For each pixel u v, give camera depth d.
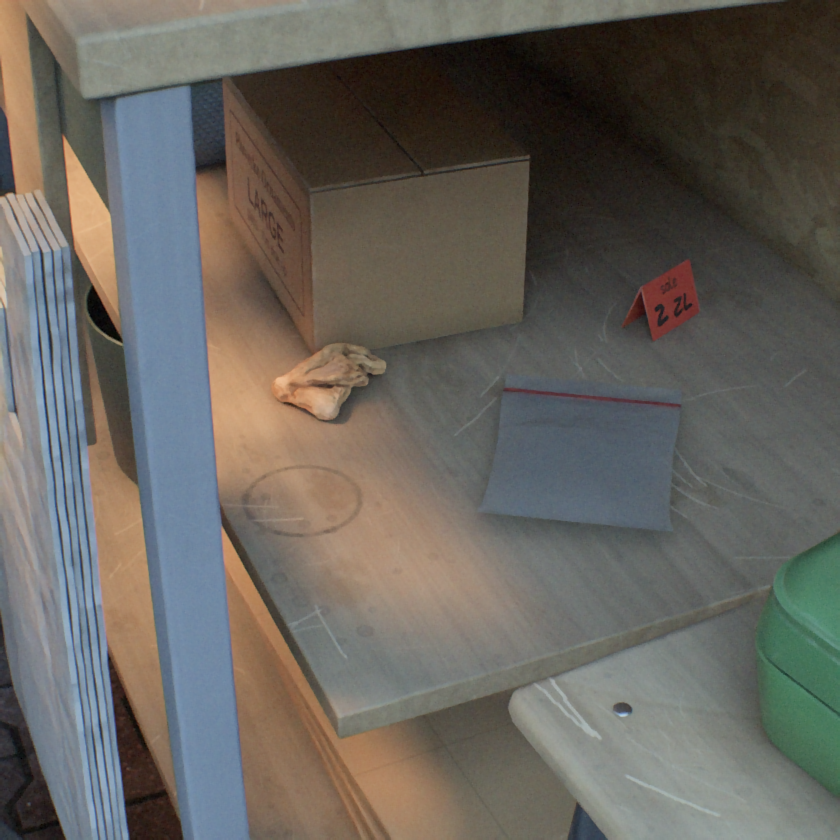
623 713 0.615
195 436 0.725
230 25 0.624
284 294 1.201
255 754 1.260
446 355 1.160
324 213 1.091
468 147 1.134
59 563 0.789
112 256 1.282
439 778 1.193
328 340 1.147
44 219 0.724
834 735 0.558
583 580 0.953
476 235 1.144
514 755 1.213
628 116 1.502
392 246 1.124
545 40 1.622
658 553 0.974
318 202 1.084
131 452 1.525
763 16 1.260
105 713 0.849
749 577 0.955
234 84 1.231
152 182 0.651
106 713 0.855
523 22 0.677
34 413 0.753
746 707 0.619
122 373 1.462
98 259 1.277
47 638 0.890
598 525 0.997
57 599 0.810
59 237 0.710
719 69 1.339
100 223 1.330
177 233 0.668
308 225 1.097
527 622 0.921
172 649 0.786
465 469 1.045
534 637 0.911
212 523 0.755
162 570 0.759
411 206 1.112
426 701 0.878
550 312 1.212
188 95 0.638
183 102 0.638
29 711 1.087
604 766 0.593
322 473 1.039
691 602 0.936
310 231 1.096
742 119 1.325
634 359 1.158
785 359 1.161
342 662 0.892
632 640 0.921
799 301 1.232
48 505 0.769
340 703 0.865
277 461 1.050
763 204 1.326
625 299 1.230
